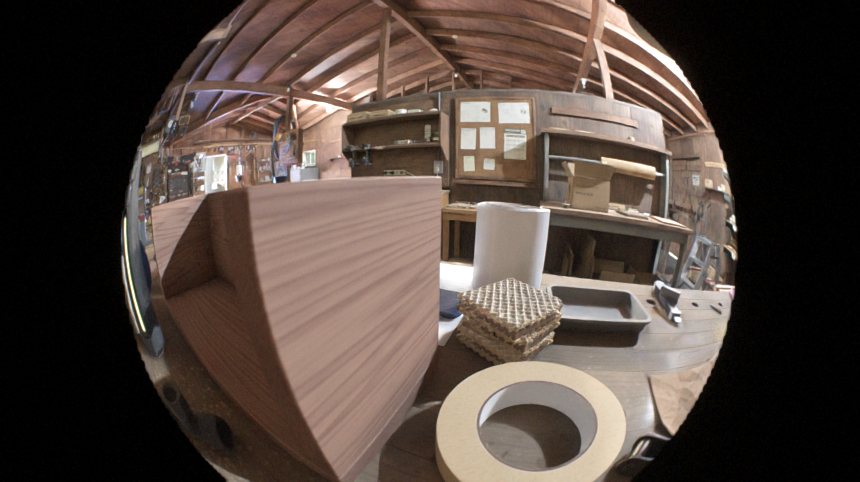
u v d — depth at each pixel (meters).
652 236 1.458
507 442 0.136
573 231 2.300
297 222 0.073
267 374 0.076
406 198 0.135
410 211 0.141
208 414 0.093
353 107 2.880
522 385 0.164
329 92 4.956
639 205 1.953
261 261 0.062
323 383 0.087
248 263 0.060
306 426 0.077
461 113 2.428
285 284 0.070
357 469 0.107
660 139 1.662
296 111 5.302
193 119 3.085
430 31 3.301
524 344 0.199
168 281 0.242
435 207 0.173
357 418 0.109
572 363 0.209
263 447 0.110
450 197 2.706
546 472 0.088
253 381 0.153
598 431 0.105
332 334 0.092
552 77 3.878
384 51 2.548
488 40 3.293
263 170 6.578
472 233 2.708
